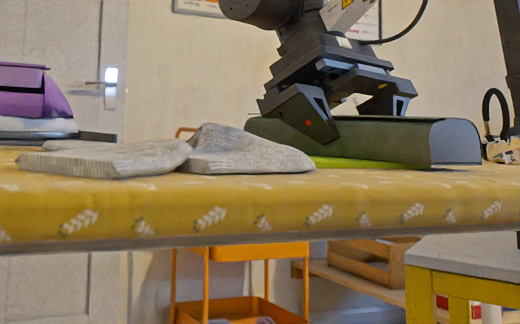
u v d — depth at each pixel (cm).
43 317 184.8
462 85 299.2
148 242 29.5
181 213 23.8
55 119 65.3
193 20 241.3
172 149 31.3
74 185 23.1
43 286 186.0
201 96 238.2
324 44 47.9
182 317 206.4
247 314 227.9
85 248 28.2
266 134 52.1
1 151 42.4
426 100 287.8
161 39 234.4
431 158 39.4
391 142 41.8
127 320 214.1
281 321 216.0
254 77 249.6
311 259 247.4
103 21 204.3
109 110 200.9
